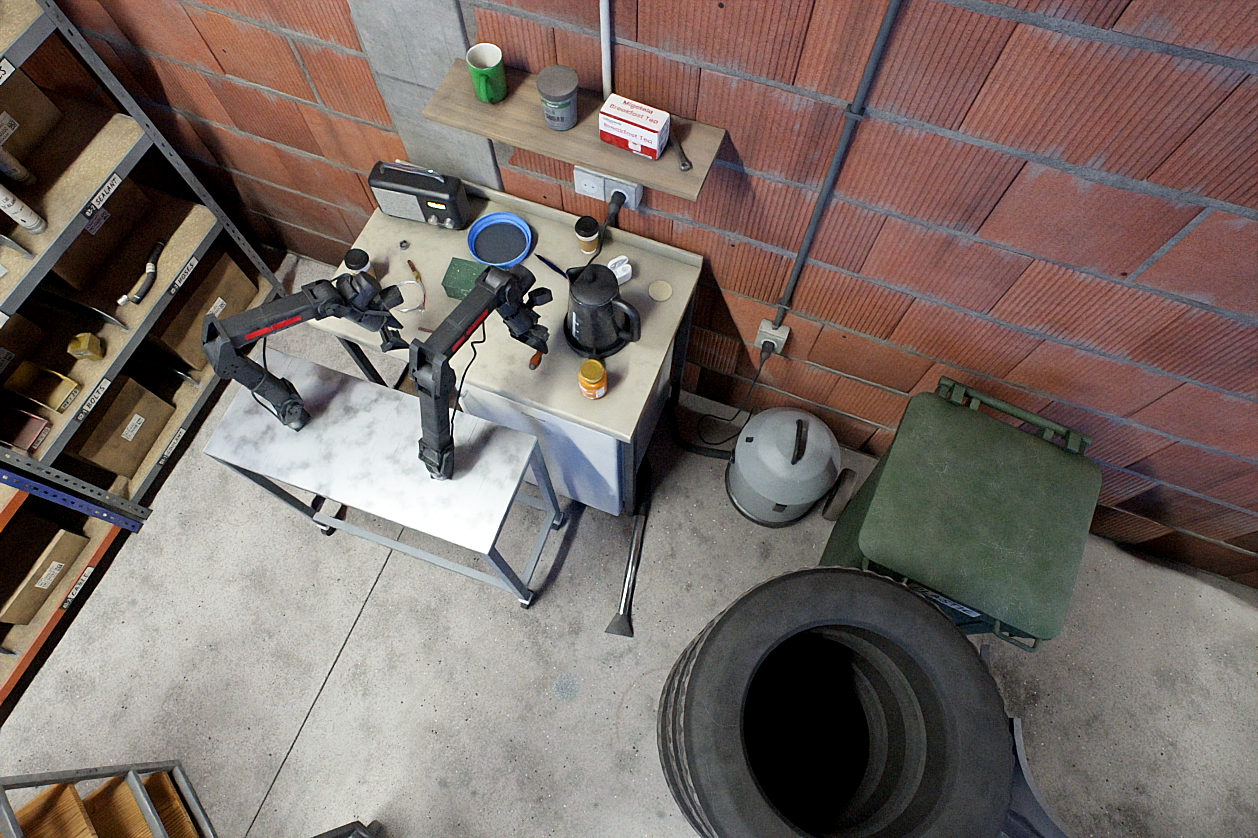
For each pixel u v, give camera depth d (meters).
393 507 1.808
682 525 2.652
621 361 1.909
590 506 2.681
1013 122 1.322
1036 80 1.239
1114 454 2.130
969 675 1.433
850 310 1.997
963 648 1.458
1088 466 1.763
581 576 2.585
